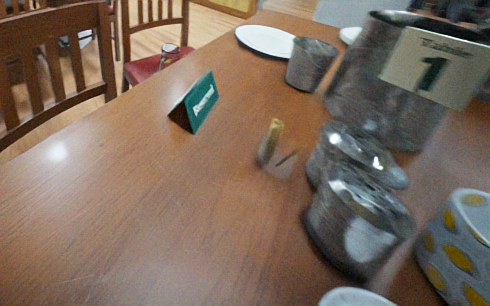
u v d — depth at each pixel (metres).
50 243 0.215
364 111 0.327
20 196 0.252
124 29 0.948
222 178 0.274
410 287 0.192
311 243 0.218
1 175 0.273
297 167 0.288
